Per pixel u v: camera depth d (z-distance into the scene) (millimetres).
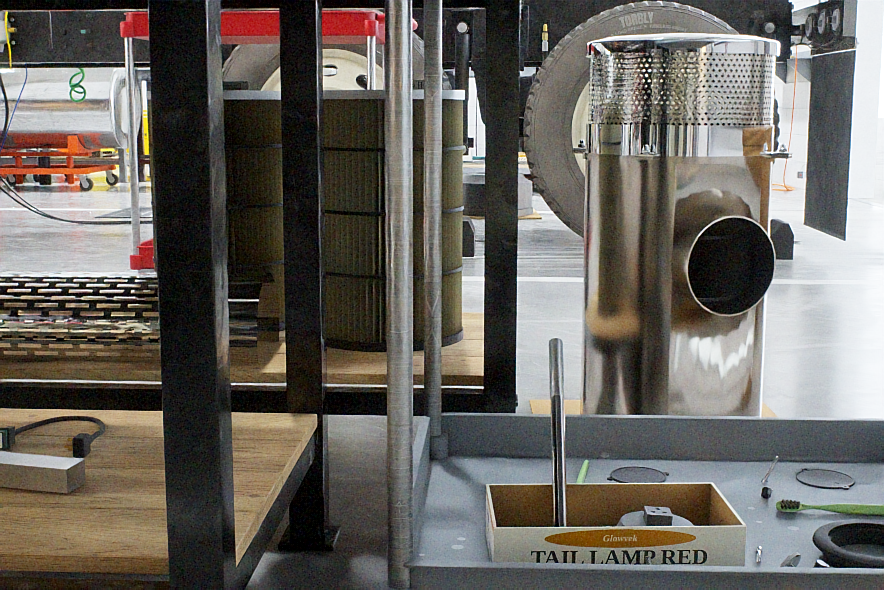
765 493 1432
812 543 1290
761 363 2102
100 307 2129
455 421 1611
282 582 1535
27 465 1284
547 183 4724
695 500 1316
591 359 2124
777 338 3146
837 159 4475
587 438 1605
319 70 1571
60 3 2446
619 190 2018
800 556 1194
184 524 1040
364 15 3370
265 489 1301
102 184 9161
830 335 3188
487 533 1283
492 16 1712
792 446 1592
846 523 1286
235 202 2139
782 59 5028
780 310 3576
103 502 1256
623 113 1998
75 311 1941
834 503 1420
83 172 8402
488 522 1264
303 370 1619
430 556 1254
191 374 1018
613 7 5031
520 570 1079
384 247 2019
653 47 1942
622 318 2044
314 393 1623
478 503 1421
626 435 1602
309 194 1579
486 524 1303
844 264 4614
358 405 1823
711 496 1310
